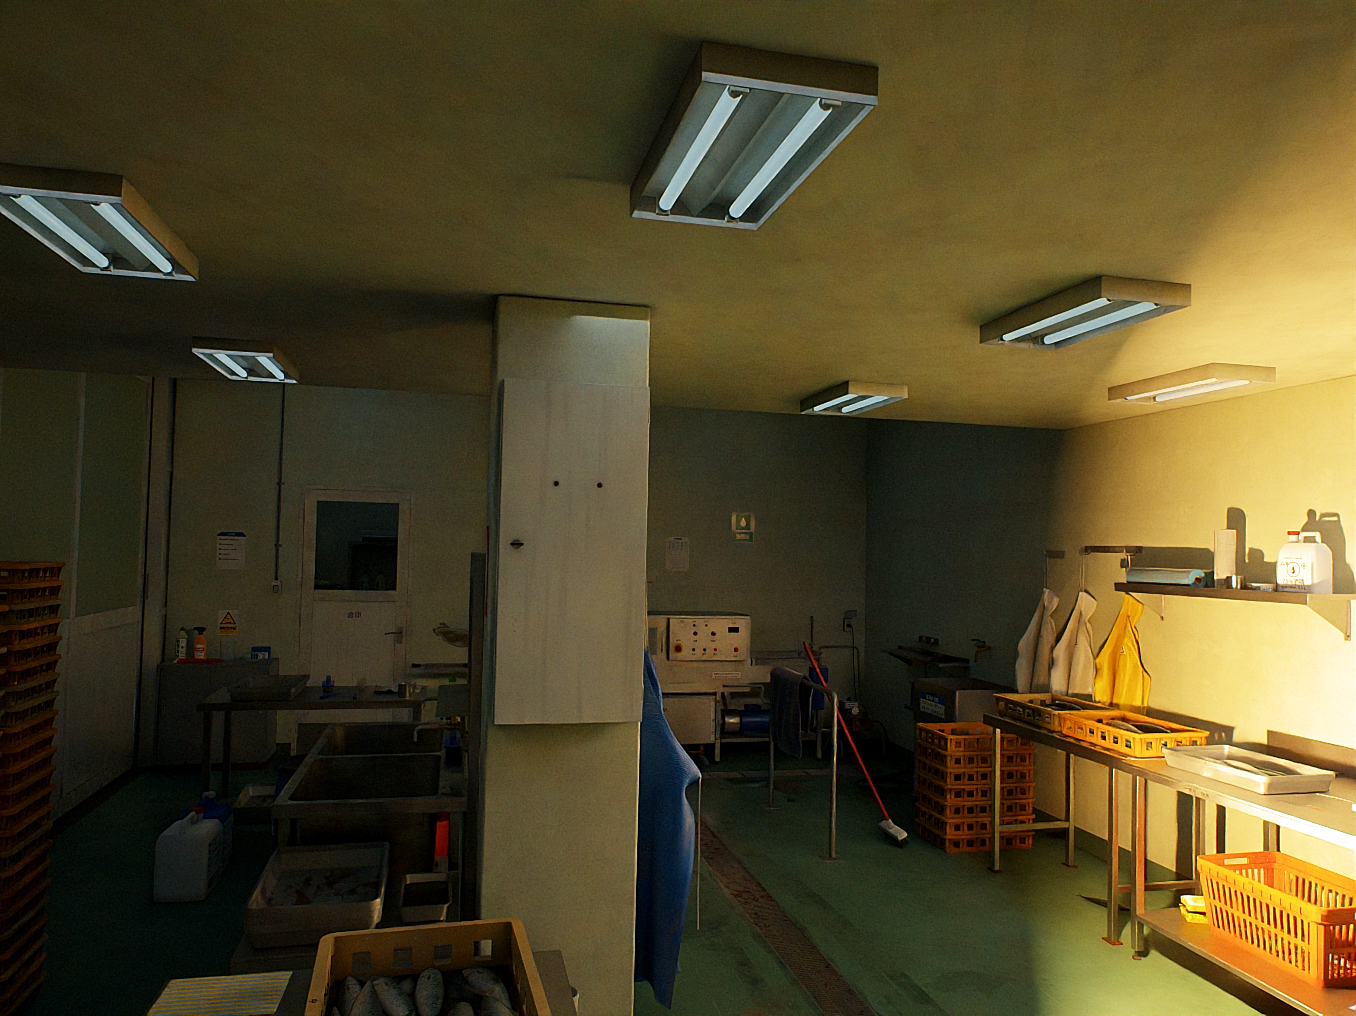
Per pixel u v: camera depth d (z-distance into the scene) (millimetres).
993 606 6762
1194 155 1897
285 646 7693
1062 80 1610
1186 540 4992
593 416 2986
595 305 3132
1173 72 1576
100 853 5259
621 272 2794
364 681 5782
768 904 4737
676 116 1683
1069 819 5416
